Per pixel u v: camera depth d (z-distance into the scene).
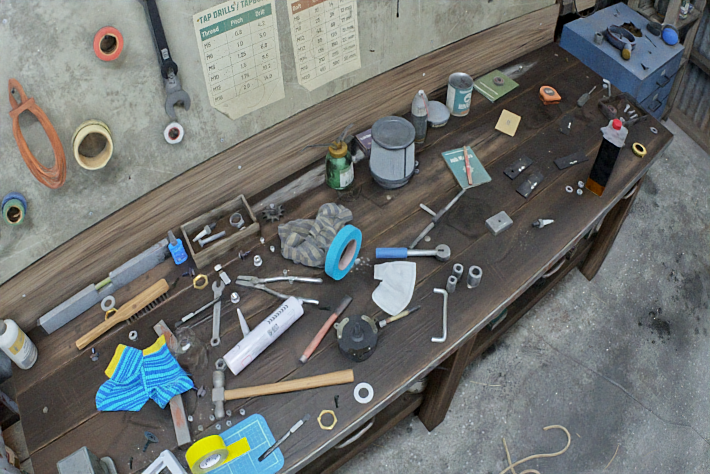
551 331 2.051
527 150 1.474
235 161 1.291
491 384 1.930
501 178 1.404
